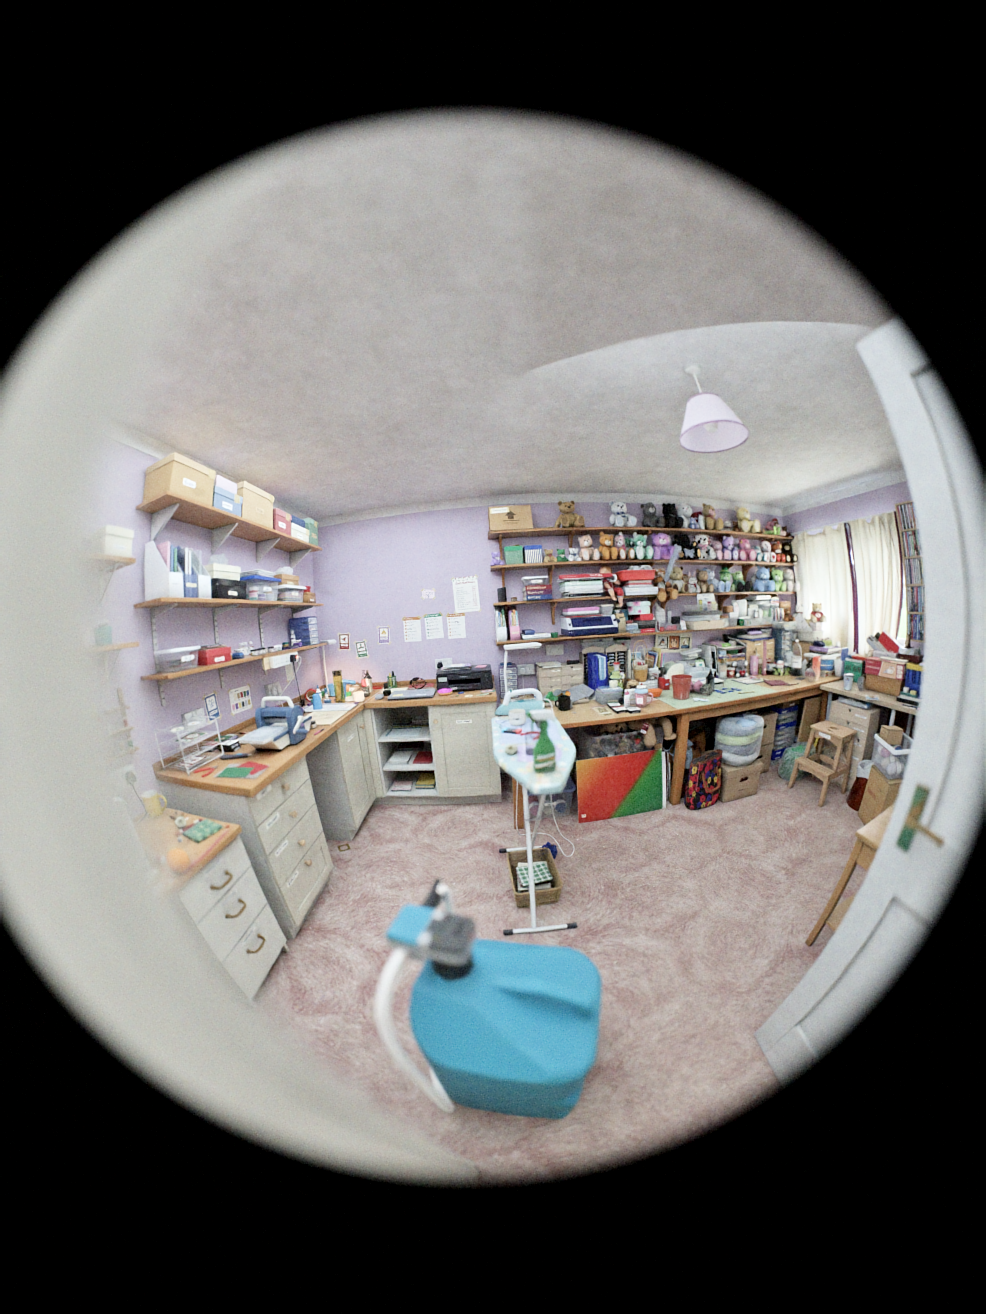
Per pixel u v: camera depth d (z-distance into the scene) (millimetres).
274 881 1125
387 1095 447
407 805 2578
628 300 688
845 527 1786
